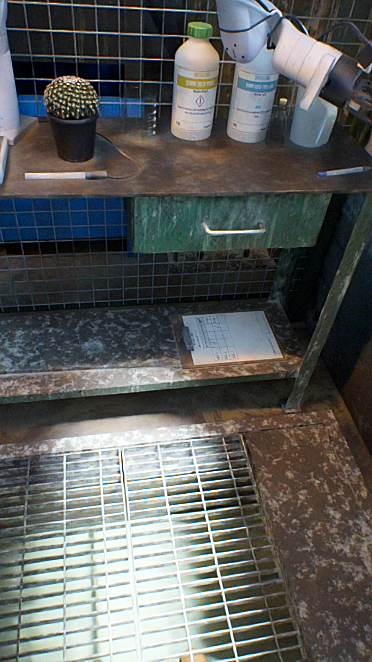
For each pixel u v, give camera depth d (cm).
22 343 140.2
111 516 126.8
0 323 145.2
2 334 142.1
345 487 137.5
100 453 139.4
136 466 138.4
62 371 133.9
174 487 133.6
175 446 145.1
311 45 81.1
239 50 84.1
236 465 142.6
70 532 122.8
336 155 107.7
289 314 184.2
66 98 86.2
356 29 76.2
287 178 97.8
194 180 94.0
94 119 90.6
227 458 141.4
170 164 98.1
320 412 155.7
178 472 139.5
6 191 85.5
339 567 121.5
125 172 94.1
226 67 161.3
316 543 125.4
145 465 138.9
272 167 100.8
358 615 113.9
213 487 149.5
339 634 110.7
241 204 97.0
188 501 153.5
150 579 117.1
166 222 96.9
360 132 133.3
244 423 150.3
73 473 135.0
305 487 136.5
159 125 111.7
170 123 113.1
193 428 147.5
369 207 103.0
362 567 121.9
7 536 148.3
